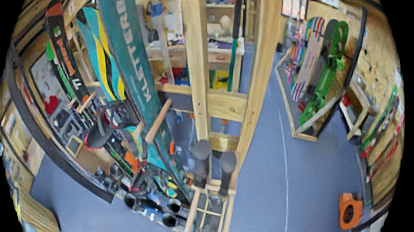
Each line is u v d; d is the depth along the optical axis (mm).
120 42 221
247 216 1120
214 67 2296
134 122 603
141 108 333
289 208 1066
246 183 1361
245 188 1323
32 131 280
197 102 418
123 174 1221
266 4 186
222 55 1541
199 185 287
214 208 1190
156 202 1175
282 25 3219
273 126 1825
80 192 1214
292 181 1263
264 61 269
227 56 1530
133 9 227
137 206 911
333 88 1139
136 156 706
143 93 333
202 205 1219
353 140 1300
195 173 273
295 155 1466
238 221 1102
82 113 693
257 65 282
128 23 227
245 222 1084
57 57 295
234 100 396
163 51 451
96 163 1238
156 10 333
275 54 3520
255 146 1652
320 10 1133
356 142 1242
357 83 1064
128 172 1333
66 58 356
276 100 2178
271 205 1143
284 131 1744
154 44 1857
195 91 391
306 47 1578
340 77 956
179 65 2468
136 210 887
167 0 1638
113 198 1259
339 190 927
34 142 1805
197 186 301
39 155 1479
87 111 561
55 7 159
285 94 2214
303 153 1463
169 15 1830
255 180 1367
